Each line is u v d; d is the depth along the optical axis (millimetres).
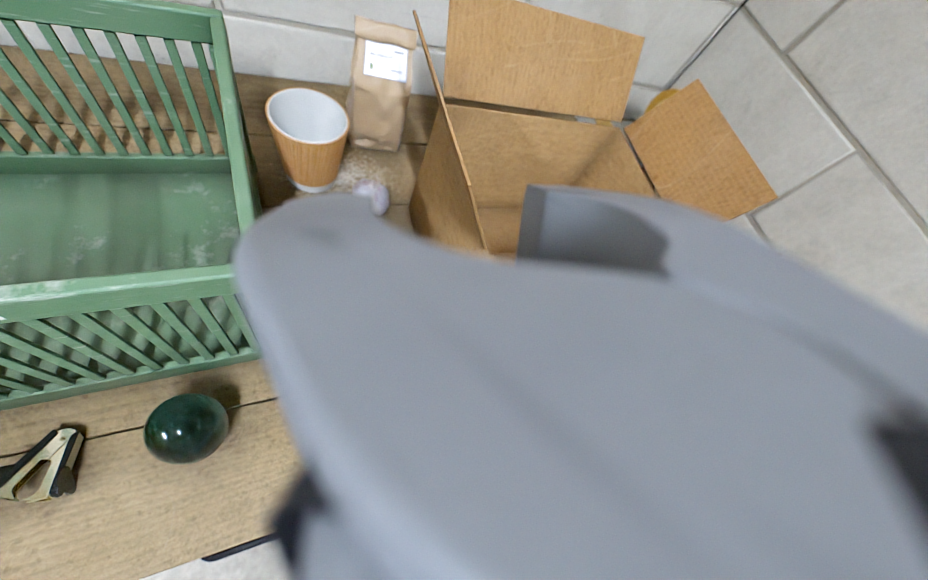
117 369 342
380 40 500
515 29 431
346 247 52
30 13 307
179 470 371
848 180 667
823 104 686
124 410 376
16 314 220
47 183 432
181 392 399
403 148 661
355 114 568
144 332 296
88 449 354
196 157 479
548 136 533
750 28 770
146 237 444
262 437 407
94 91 507
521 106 477
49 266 398
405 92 549
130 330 399
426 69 709
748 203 445
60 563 318
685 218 68
